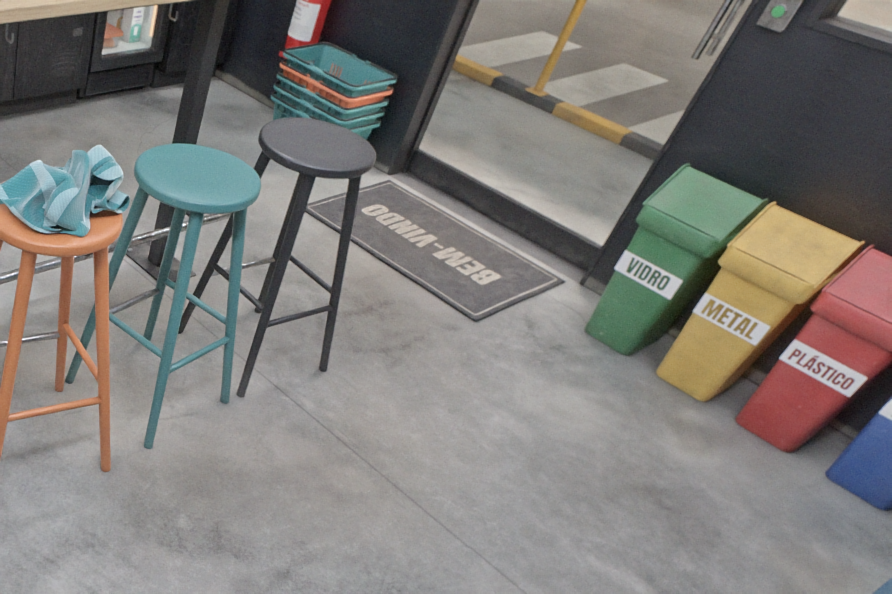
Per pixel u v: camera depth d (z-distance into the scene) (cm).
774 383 272.2
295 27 398.1
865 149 260.9
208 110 435.9
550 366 299.3
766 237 265.4
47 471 238.4
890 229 261.7
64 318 238.7
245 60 450.4
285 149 234.5
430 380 286.5
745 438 280.1
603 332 311.8
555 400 285.2
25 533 221.4
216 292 313.1
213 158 226.1
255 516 233.6
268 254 336.7
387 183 391.8
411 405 275.7
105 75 424.3
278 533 229.9
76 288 306.2
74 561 216.2
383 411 272.1
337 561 224.7
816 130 269.0
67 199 185.2
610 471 261.5
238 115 434.9
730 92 284.1
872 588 236.3
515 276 341.0
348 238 253.2
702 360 287.4
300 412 267.8
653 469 264.2
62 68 401.3
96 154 193.4
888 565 243.5
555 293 336.1
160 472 242.4
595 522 244.7
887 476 256.0
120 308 256.8
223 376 260.9
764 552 242.4
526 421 275.5
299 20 395.2
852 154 263.7
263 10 431.0
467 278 336.2
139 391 267.6
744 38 276.8
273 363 285.0
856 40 254.9
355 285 326.0
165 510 232.0
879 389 275.5
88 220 193.6
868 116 258.1
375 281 329.6
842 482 265.9
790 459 274.3
